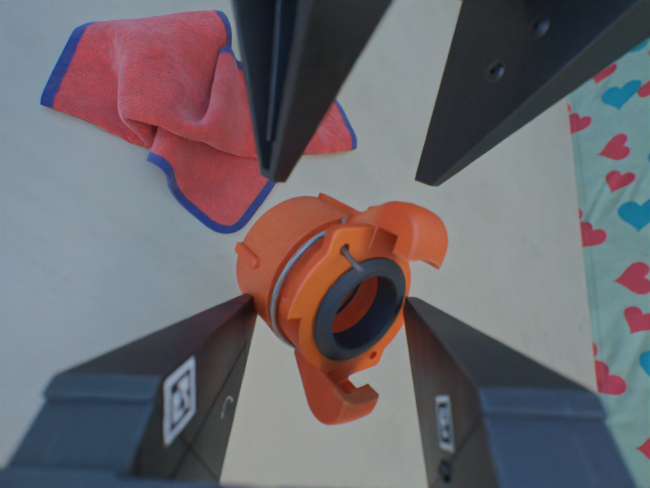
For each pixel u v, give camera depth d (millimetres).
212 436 114
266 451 244
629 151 562
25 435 74
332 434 273
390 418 305
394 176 373
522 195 509
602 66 120
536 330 455
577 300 531
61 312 201
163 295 231
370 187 351
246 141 280
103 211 222
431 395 116
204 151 256
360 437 286
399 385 318
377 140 370
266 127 122
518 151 530
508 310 431
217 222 258
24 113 211
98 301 211
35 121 213
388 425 303
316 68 85
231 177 271
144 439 75
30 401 186
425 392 124
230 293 254
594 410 73
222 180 267
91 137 227
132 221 230
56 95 215
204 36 251
